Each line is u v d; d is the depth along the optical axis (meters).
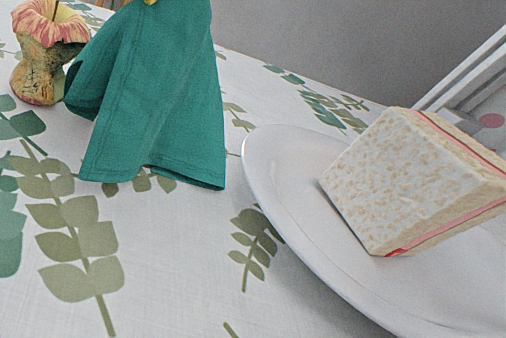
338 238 0.249
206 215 0.250
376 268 0.233
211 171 0.259
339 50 0.932
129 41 0.183
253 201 0.272
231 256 0.226
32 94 0.295
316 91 0.502
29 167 0.250
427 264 0.247
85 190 0.245
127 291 0.194
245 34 0.980
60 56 0.269
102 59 0.196
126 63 0.188
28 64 0.288
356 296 0.178
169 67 0.193
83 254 0.207
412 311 0.207
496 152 0.450
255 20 0.948
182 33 0.183
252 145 0.271
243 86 0.443
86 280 0.195
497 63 0.428
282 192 0.272
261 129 0.294
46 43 0.252
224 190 0.275
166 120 0.248
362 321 0.206
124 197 0.247
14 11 0.264
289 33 0.943
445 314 0.209
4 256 0.196
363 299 0.177
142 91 0.198
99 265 0.203
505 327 0.191
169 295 0.197
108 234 0.221
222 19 0.972
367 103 0.520
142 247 0.218
